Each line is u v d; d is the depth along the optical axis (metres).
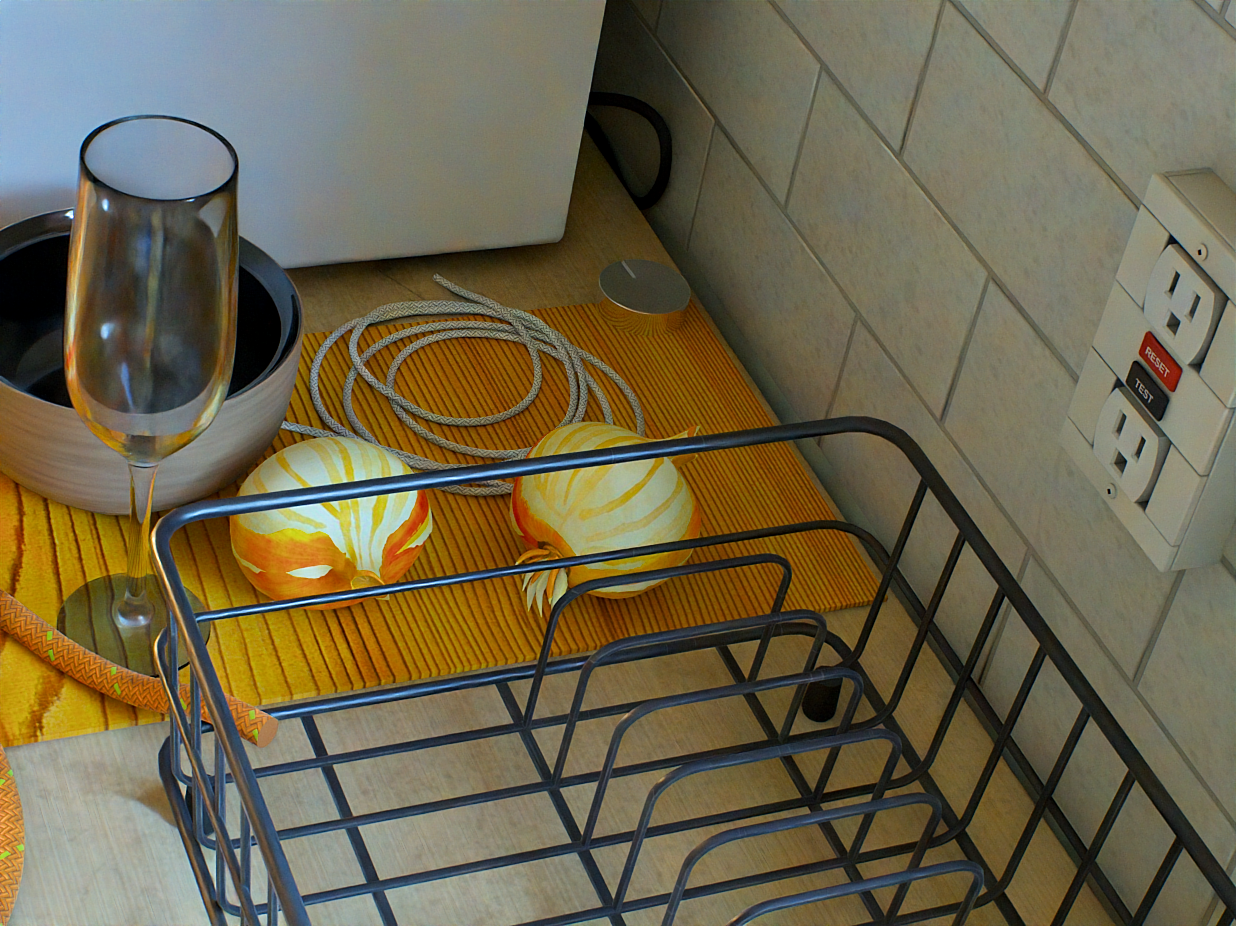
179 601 0.799
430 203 1.138
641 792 0.940
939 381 1.012
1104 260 0.895
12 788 0.877
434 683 0.932
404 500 0.957
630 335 1.157
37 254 1.023
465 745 0.944
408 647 0.975
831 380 1.097
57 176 1.053
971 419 0.993
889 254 1.037
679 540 0.985
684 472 1.086
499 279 1.180
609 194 1.251
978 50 0.954
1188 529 0.837
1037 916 0.924
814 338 1.107
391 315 1.139
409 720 0.949
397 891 0.884
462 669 0.972
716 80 1.166
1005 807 0.965
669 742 0.962
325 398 1.085
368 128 1.098
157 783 0.904
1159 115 0.854
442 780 0.928
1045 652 0.859
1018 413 0.960
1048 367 0.937
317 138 1.091
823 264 1.094
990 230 0.962
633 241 1.222
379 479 0.861
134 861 0.875
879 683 1.007
